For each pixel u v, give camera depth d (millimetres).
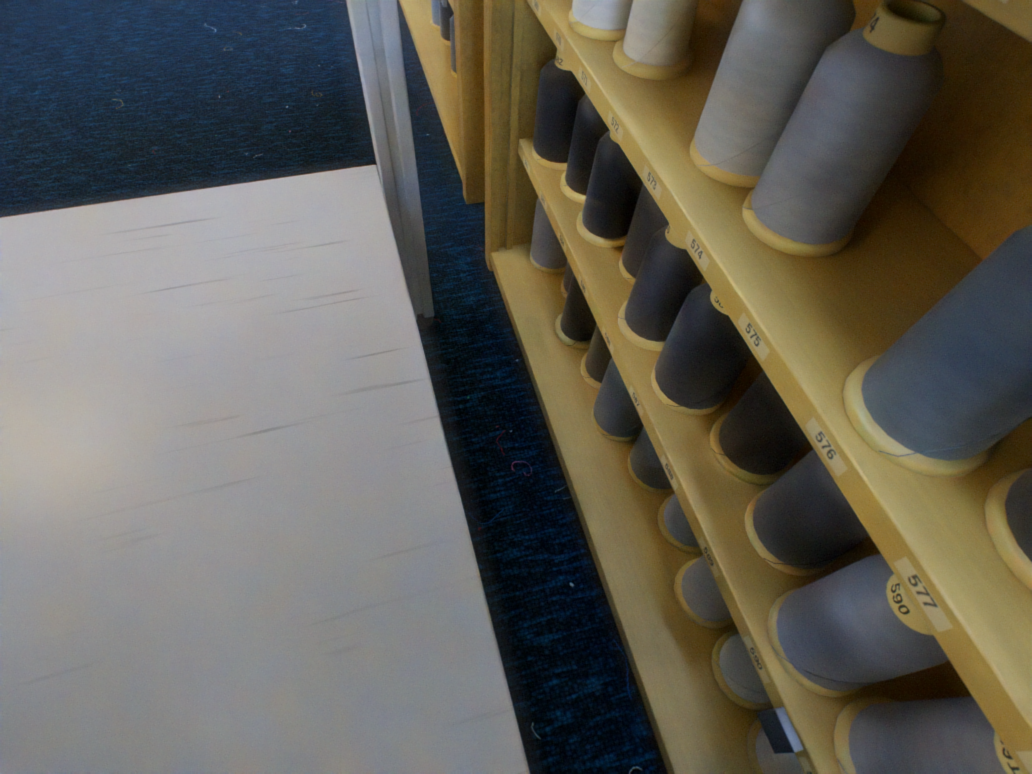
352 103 1064
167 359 428
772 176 299
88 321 447
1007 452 243
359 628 323
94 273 478
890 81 239
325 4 1303
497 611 548
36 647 313
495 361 723
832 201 283
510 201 713
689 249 333
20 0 1270
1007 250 184
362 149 980
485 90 615
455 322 759
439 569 344
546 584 564
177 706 299
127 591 331
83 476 372
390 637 321
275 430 396
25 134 976
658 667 484
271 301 465
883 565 279
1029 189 286
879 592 270
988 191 305
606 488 578
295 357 433
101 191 894
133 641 316
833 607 289
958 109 312
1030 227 185
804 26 273
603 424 600
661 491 572
